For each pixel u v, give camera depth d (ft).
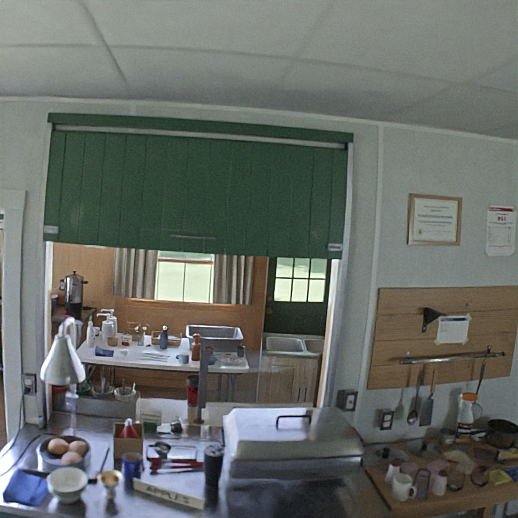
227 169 5.912
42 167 5.760
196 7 3.033
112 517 3.878
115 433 5.544
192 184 5.879
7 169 5.911
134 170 5.844
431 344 6.086
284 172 5.953
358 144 6.204
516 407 6.207
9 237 5.824
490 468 4.944
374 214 6.177
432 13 2.693
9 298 5.788
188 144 5.898
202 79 4.916
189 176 5.881
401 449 5.770
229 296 13.907
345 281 5.927
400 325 6.069
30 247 5.888
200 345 10.926
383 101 5.170
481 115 5.199
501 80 3.806
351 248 6.138
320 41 3.503
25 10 3.067
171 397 13.065
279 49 3.790
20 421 5.265
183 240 5.844
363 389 6.068
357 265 6.133
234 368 10.468
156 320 14.009
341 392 6.048
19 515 3.846
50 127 5.787
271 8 2.967
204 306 14.191
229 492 4.283
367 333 6.089
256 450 4.379
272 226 5.916
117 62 4.402
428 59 3.569
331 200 5.975
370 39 3.325
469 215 6.269
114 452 5.108
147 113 6.054
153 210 5.837
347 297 6.108
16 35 3.593
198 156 5.898
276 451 4.383
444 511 4.499
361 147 6.204
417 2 2.577
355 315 6.104
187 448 5.381
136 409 6.379
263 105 5.936
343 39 3.400
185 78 4.910
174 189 5.864
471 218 6.269
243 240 5.887
